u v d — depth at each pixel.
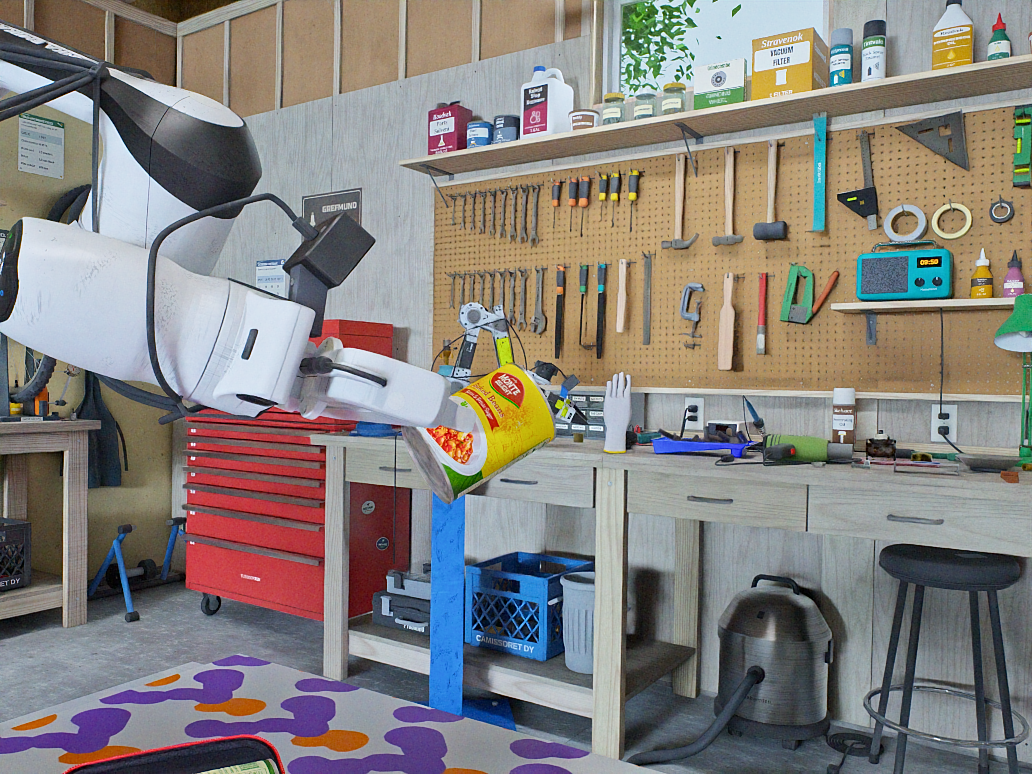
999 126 2.461
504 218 3.429
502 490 2.679
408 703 0.971
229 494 3.612
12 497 3.947
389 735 0.884
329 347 0.616
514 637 2.872
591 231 3.208
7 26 0.594
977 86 2.432
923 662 2.600
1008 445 2.472
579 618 2.675
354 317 3.925
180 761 0.673
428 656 2.903
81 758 0.818
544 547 3.357
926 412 2.593
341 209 3.966
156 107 0.552
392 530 3.626
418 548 3.717
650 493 2.398
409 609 3.077
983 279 2.395
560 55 3.308
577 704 2.579
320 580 3.351
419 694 2.960
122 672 3.124
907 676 2.210
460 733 0.892
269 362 0.522
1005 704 2.149
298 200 4.131
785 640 2.501
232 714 0.931
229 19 4.420
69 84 0.541
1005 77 2.357
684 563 2.982
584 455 2.458
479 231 3.468
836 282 2.716
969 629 2.530
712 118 2.775
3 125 3.920
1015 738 2.125
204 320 0.544
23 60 0.550
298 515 3.419
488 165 3.441
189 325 0.541
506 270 3.424
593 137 3.017
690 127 2.878
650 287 3.075
